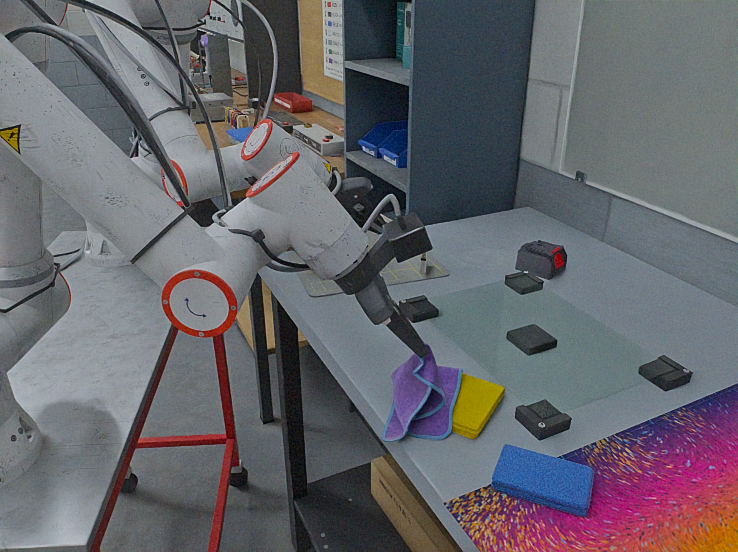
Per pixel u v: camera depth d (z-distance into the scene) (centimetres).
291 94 292.8
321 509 156.8
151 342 106.6
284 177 67.9
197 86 316.6
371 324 107.9
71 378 97.0
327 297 116.9
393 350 100.5
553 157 151.2
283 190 68.2
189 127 102.8
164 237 61.2
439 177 153.6
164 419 222.2
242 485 192.5
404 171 163.7
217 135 234.8
